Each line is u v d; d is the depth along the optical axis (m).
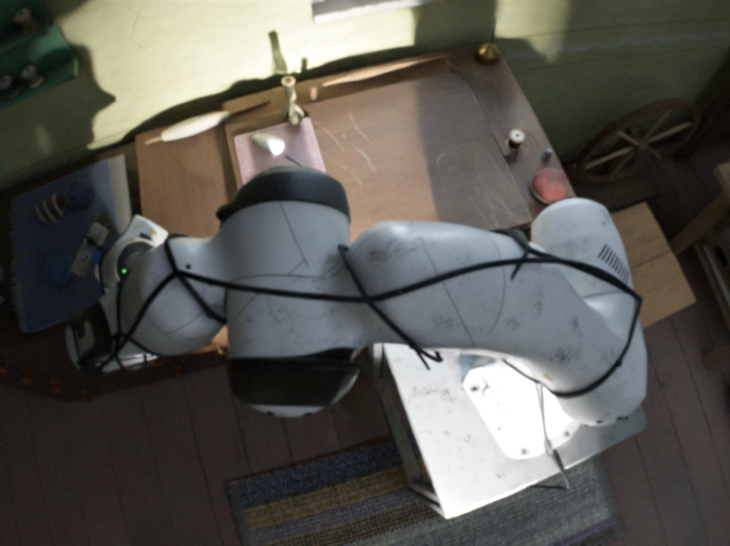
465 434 0.841
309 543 1.470
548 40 1.232
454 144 1.031
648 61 1.410
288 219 0.431
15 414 1.592
